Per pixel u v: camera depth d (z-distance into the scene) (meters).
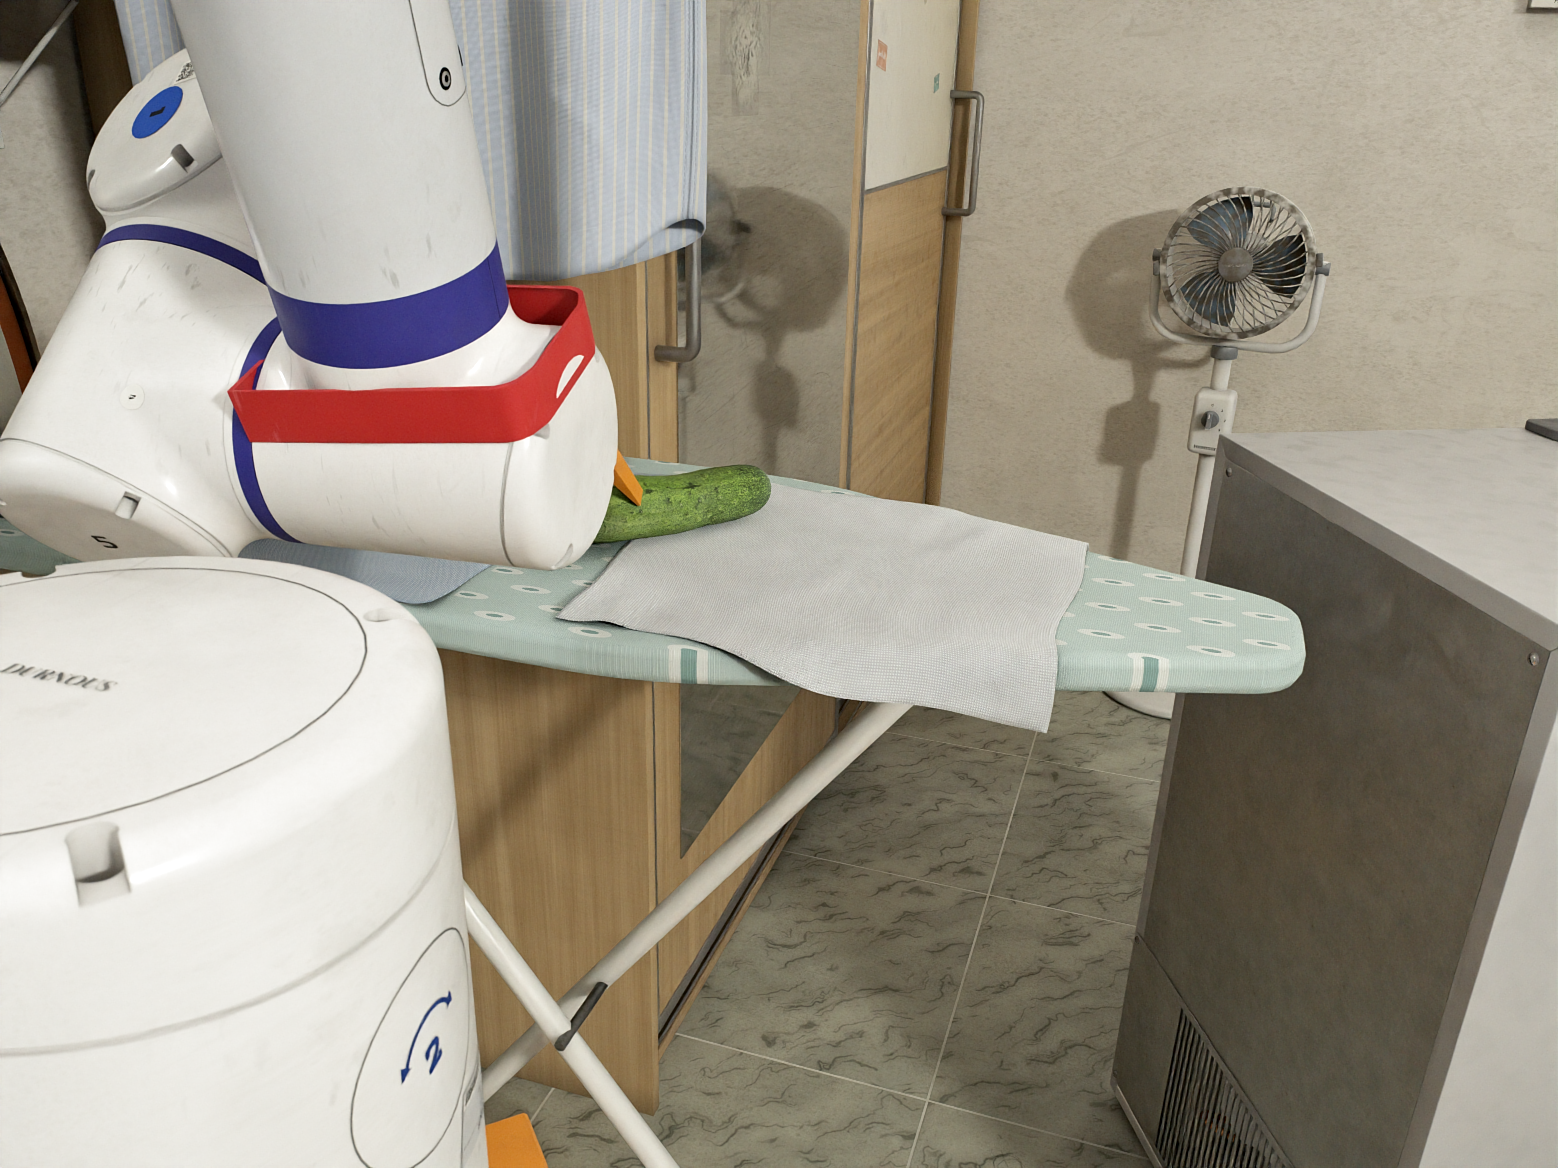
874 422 2.217
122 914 0.209
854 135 1.739
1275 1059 1.169
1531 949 0.895
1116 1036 1.654
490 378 0.467
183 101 0.541
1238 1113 1.241
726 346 1.380
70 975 0.209
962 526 0.881
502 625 0.716
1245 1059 1.223
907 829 2.093
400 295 0.436
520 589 0.760
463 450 0.465
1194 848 1.310
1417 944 0.960
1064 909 1.903
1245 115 2.346
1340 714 1.047
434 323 0.448
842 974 1.753
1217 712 1.251
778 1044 1.624
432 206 0.426
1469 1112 0.954
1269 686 0.704
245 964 0.227
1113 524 2.712
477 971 1.512
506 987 1.506
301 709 0.255
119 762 0.234
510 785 1.386
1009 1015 1.686
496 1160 0.499
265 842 0.224
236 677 0.267
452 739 1.388
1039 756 2.329
